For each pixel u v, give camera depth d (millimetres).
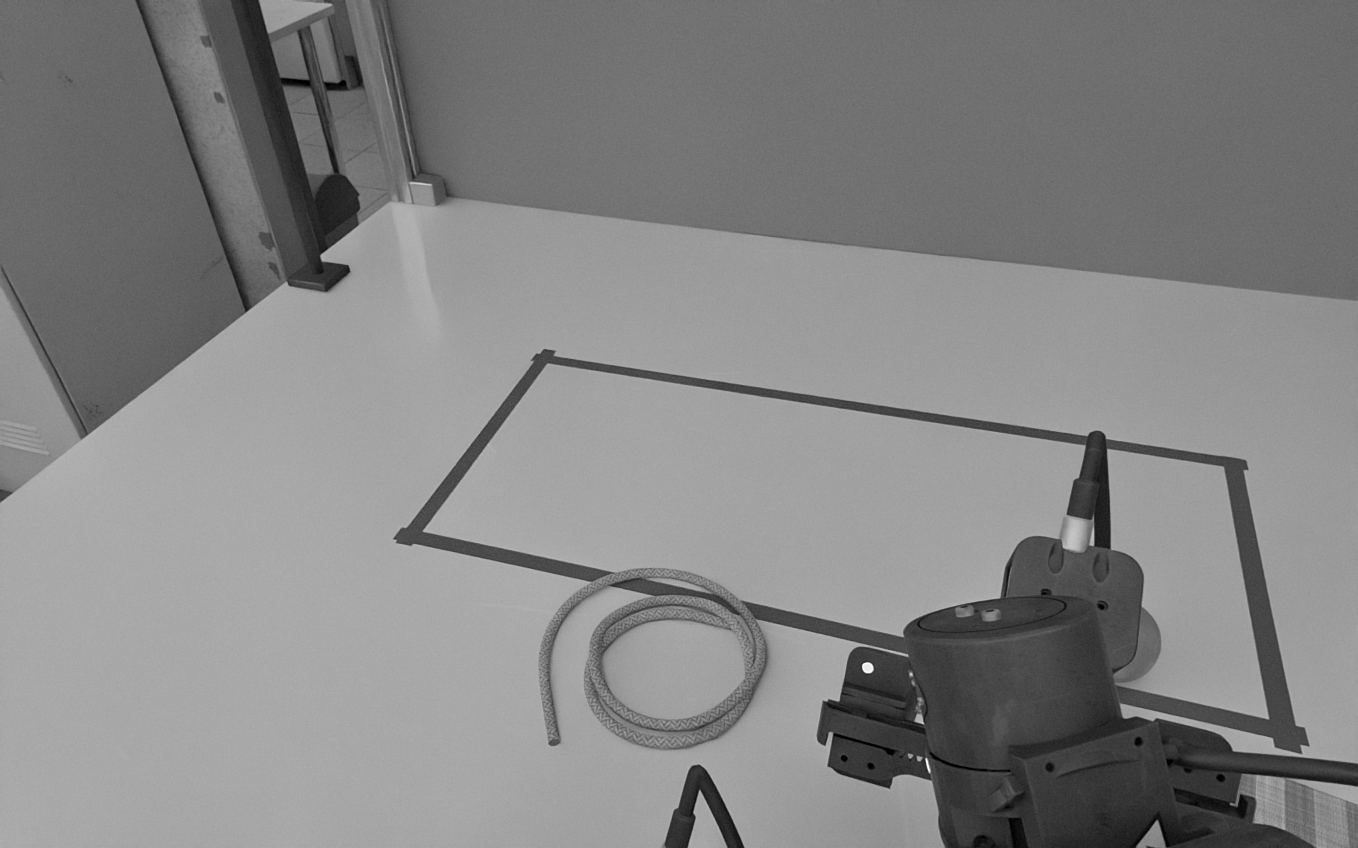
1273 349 1124
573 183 1442
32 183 1763
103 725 760
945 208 1288
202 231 2162
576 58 1323
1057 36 1125
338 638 821
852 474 969
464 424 1055
